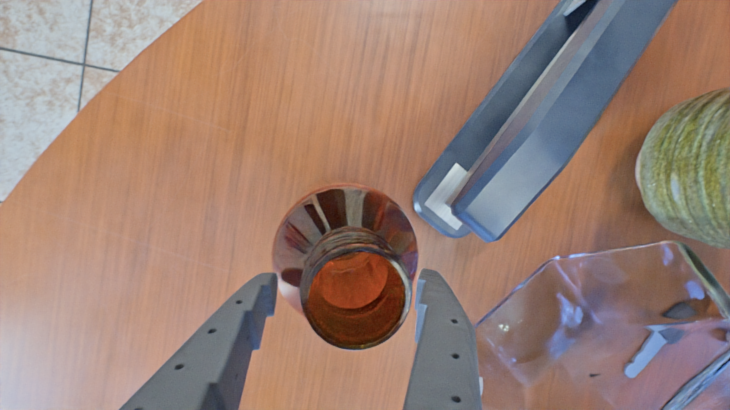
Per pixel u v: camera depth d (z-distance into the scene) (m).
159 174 0.184
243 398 0.199
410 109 0.196
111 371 0.190
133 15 0.852
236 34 0.182
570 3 0.193
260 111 0.187
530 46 0.193
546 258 0.213
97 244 0.183
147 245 0.186
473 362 0.079
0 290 0.180
